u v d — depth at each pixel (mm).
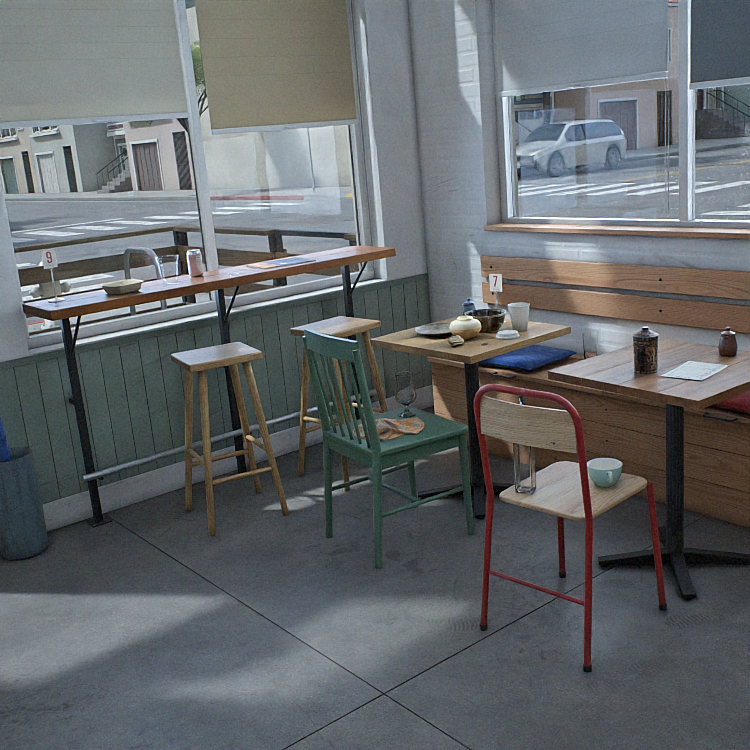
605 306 4347
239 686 2799
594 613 3036
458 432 3566
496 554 3515
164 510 4236
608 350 4424
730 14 3677
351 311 4883
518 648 2872
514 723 2514
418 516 3925
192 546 3822
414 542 3679
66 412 4087
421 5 4882
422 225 5244
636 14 4001
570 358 4503
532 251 4659
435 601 3203
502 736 2465
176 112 4290
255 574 3523
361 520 3935
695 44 3819
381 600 3242
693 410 3597
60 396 4060
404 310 5245
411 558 3543
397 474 4431
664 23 3870
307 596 3317
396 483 4318
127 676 2905
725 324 3881
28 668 3002
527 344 3702
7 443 3943
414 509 4002
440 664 2822
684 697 2562
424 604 3189
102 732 2632
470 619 3066
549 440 2632
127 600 3405
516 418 2691
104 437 4215
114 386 4211
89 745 2579
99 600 3424
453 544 3631
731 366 3060
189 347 4422
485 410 2788
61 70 3943
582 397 4055
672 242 4021
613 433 3964
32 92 3881
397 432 3569
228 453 4223
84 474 4180
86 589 3521
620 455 3961
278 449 4830
